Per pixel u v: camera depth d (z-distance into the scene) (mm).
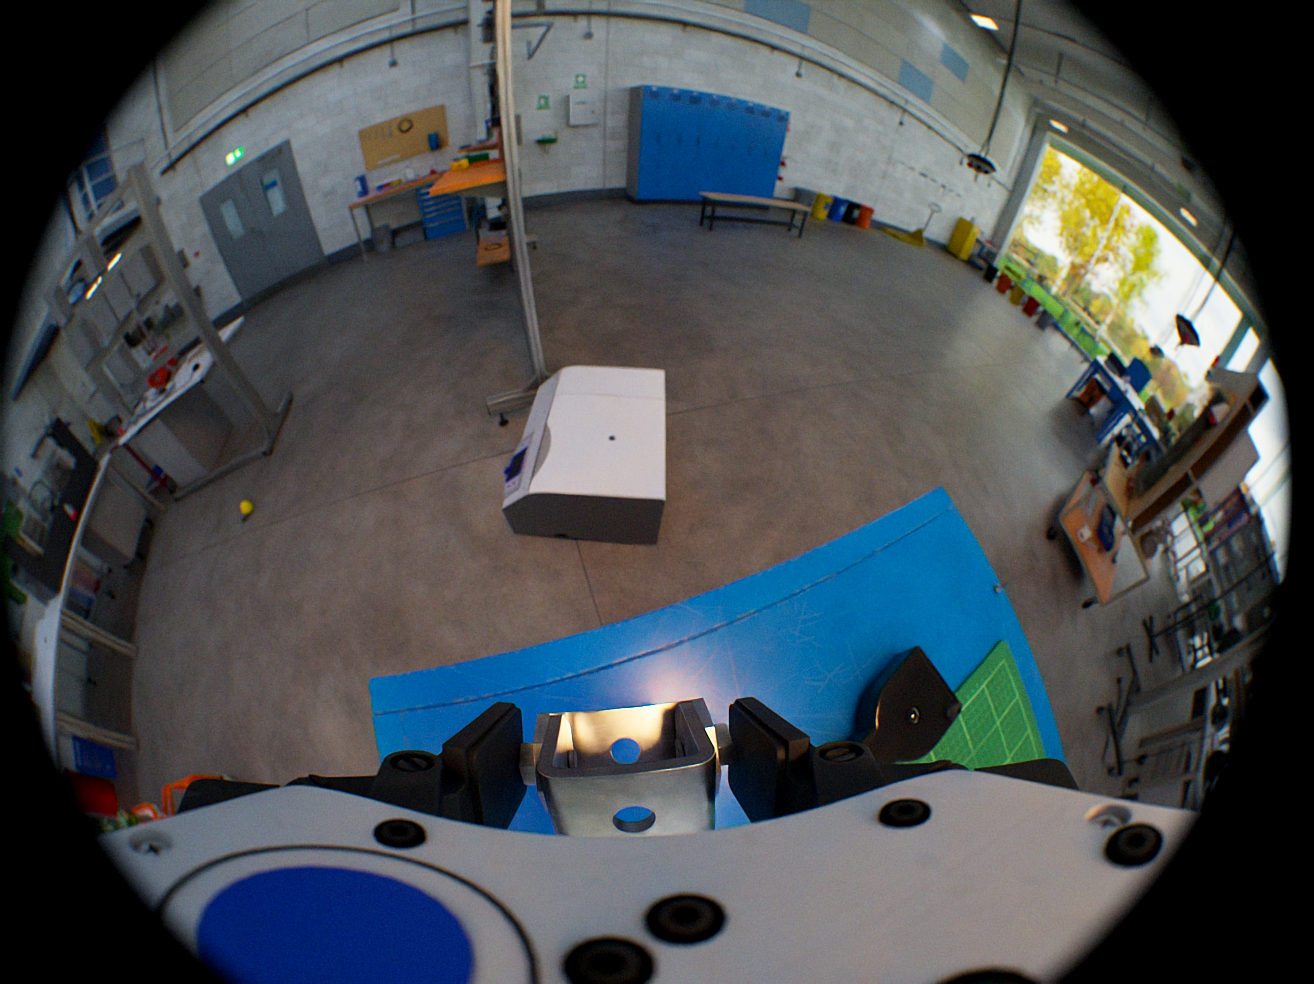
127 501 814
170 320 1960
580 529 1292
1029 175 3777
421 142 2750
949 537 319
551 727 82
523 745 84
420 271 2910
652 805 62
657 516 1189
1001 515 1549
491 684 233
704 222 3896
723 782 200
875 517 1508
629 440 1227
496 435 1670
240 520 1272
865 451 1742
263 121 1199
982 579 289
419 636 1121
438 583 1245
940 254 5972
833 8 1665
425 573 1262
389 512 1399
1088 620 1088
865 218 5224
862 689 236
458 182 795
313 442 1608
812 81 3029
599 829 60
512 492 1190
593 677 243
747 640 262
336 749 810
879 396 2034
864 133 3873
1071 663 962
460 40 1744
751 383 1976
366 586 1199
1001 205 5216
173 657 719
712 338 2216
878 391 2064
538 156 3573
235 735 672
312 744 790
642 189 4076
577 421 1267
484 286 2601
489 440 1650
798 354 2199
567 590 1274
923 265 4597
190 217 1357
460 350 2066
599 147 3709
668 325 2274
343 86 1539
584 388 1367
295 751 748
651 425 1271
